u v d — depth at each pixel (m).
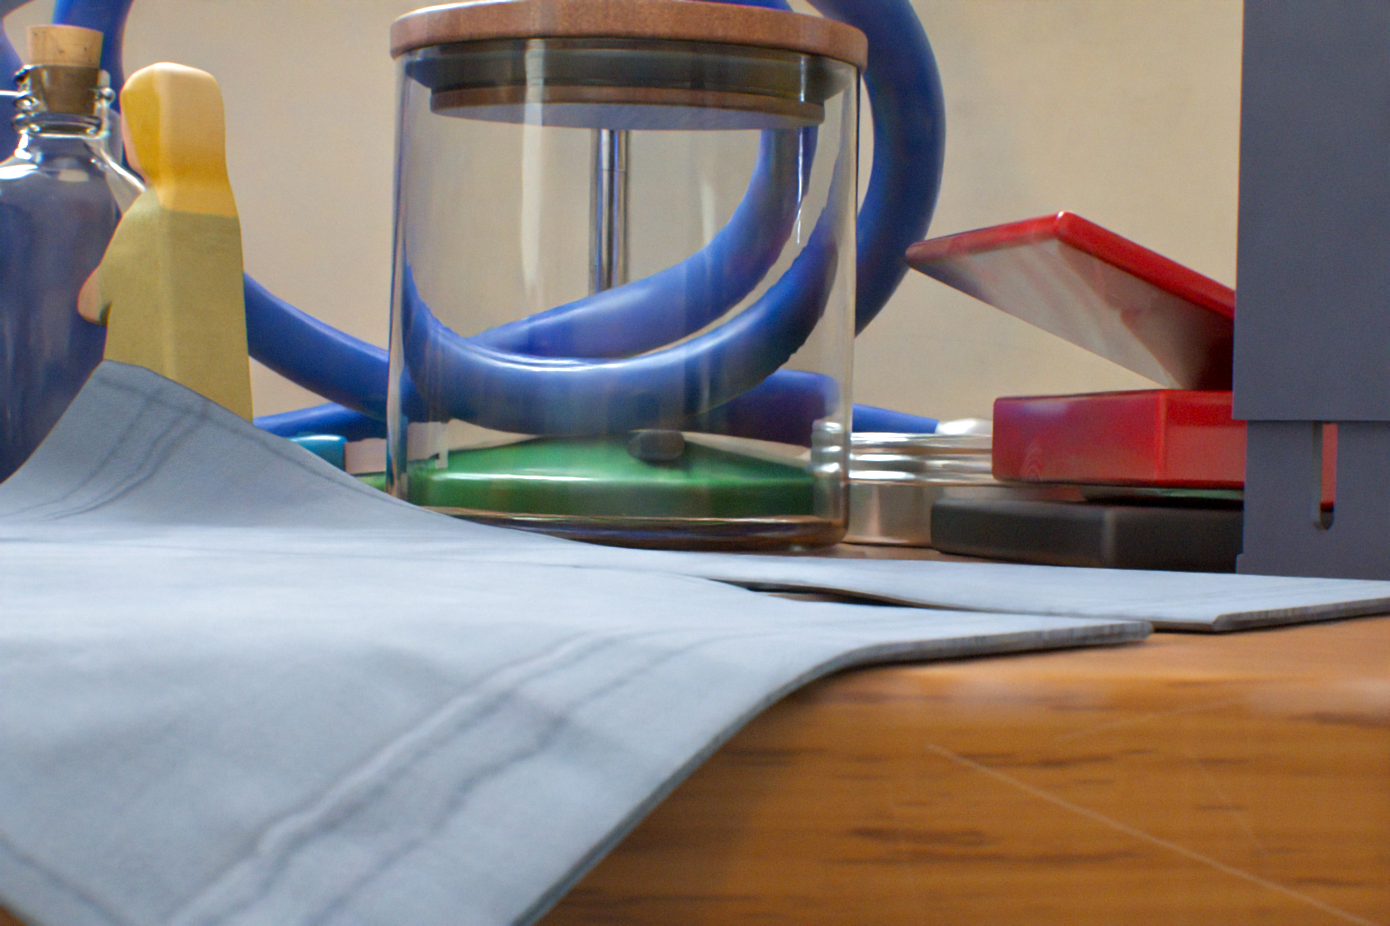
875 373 1.038
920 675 0.294
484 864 0.258
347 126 0.999
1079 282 0.610
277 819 0.259
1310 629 0.388
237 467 0.579
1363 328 0.528
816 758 0.288
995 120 1.047
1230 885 0.297
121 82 0.761
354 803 0.262
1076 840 0.294
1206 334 0.608
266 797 0.261
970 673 0.295
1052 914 0.293
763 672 0.282
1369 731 0.300
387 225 1.002
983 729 0.292
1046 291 0.633
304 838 0.258
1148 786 0.295
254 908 0.252
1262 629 0.385
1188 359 0.642
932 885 0.291
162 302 0.585
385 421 0.818
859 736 0.289
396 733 0.269
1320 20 0.536
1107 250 0.579
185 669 0.274
